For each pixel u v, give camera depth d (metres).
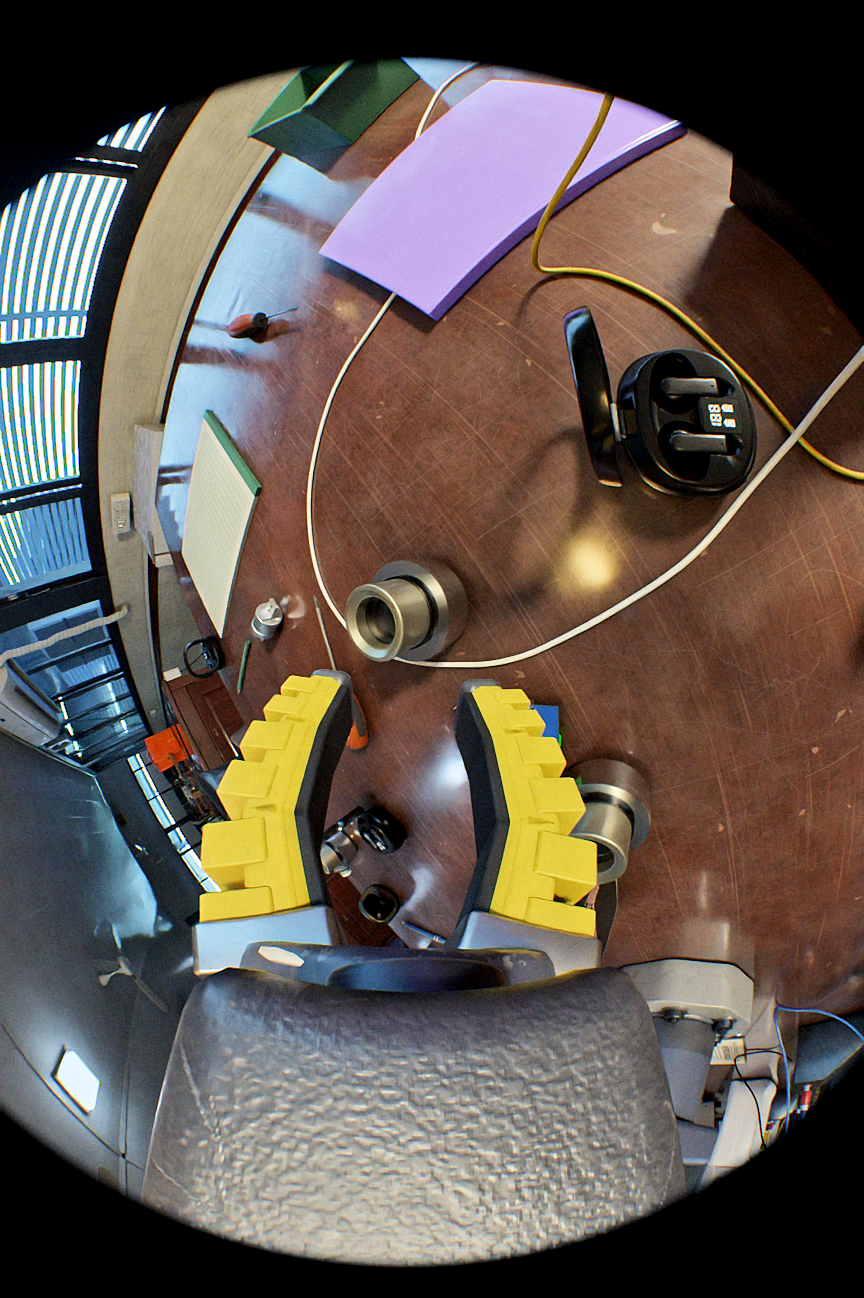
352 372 0.168
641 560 0.118
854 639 0.054
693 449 0.072
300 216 0.110
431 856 0.309
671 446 0.078
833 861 0.061
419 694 0.235
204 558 0.410
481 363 0.122
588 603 0.142
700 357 0.053
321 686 0.090
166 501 0.500
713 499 0.087
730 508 0.082
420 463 0.169
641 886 0.162
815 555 0.061
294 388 0.203
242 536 0.314
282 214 0.114
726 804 0.115
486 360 0.120
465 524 0.168
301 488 0.238
